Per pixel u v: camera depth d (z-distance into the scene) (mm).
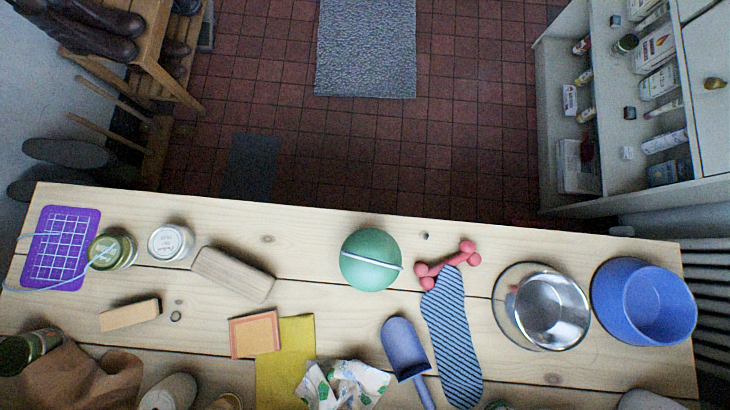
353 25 1607
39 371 464
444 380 518
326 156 1464
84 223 563
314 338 531
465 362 523
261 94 1523
